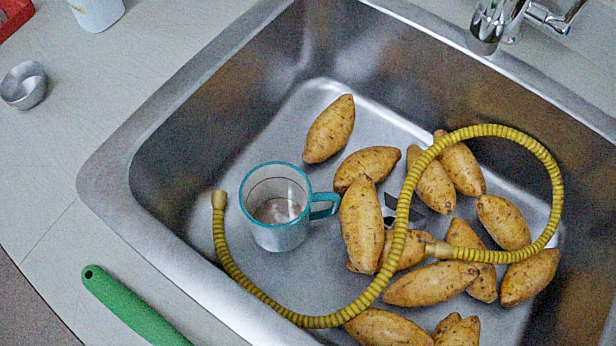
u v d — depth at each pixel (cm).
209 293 34.0
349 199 48.2
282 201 56.3
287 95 63.3
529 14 44.3
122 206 37.6
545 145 49.7
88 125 42.3
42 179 39.1
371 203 47.4
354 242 46.2
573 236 51.8
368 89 63.4
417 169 52.2
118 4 48.6
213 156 54.8
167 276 34.6
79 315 32.8
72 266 34.9
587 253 45.1
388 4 51.0
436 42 49.5
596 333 33.1
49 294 33.5
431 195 52.5
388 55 56.0
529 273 47.2
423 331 44.4
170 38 48.3
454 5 51.8
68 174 39.4
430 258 53.2
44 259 35.0
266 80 56.4
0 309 115.1
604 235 43.2
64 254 35.4
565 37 48.3
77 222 37.0
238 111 54.4
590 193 48.7
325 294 50.9
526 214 56.0
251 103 56.2
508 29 47.2
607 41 44.3
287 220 55.0
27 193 38.3
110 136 41.2
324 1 54.2
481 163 58.5
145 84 44.9
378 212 47.2
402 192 51.1
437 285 45.8
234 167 58.3
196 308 33.6
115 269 35.0
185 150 48.7
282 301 50.4
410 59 54.1
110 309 31.9
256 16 49.5
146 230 36.5
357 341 46.3
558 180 49.7
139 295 34.0
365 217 46.4
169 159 46.9
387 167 55.2
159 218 46.0
